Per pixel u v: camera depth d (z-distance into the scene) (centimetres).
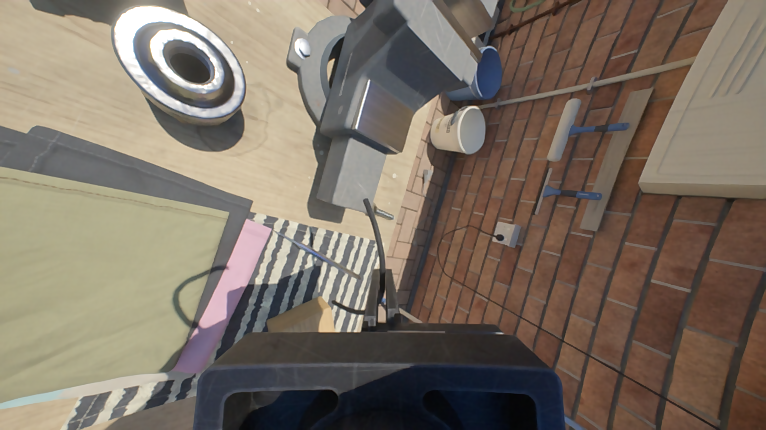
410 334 8.6
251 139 25.2
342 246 33.8
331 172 24.5
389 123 23.4
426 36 18.3
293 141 27.7
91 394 21.8
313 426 6.9
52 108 18.6
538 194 131.4
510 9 158.3
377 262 38.3
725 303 87.2
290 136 27.4
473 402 8.3
